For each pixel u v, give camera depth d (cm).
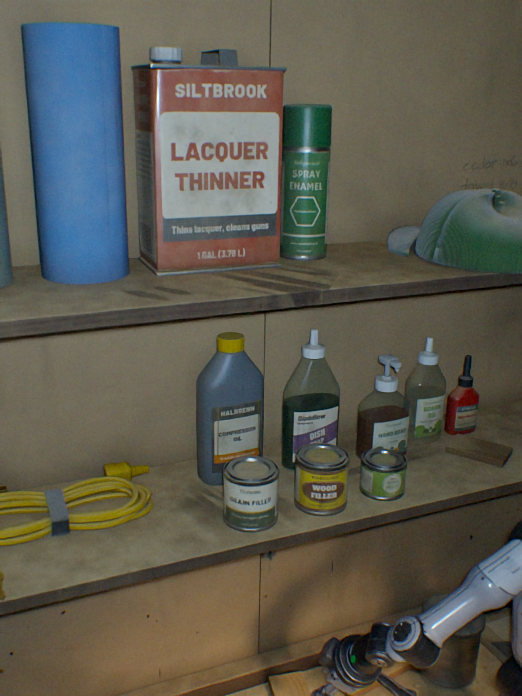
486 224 91.5
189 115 83.7
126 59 90.3
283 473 108.0
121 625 116.2
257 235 91.4
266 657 128.5
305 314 111.8
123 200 85.4
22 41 85.2
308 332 113.0
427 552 138.5
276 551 124.0
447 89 109.4
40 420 100.4
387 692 125.1
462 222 92.8
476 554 144.2
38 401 99.5
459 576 144.3
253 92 85.6
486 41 109.4
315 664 130.7
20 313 72.9
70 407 101.5
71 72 76.9
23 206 90.9
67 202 81.3
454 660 124.4
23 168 89.6
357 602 135.3
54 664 113.6
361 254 102.5
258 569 123.6
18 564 86.1
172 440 109.5
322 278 88.7
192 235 88.3
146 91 83.9
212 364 100.2
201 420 101.7
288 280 87.5
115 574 84.7
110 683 118.9
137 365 103.5
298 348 113.2
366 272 92.1
